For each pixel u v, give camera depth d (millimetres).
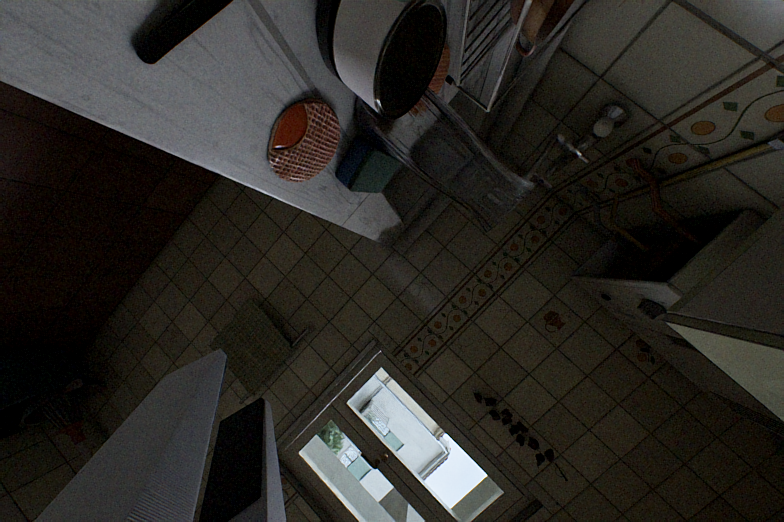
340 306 1034
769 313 309
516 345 928
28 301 905
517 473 929
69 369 1053
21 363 963
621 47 424
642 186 610
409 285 990
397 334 998
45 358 1023
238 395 1110
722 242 478
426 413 1020
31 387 930
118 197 885
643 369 864
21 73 98
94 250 951
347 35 157
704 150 454
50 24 95
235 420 78
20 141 632
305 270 1058
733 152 426
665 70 406
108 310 1190
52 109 634
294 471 1110
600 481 886
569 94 559
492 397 882
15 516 905
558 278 905
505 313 934
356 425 1062
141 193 933
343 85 223
